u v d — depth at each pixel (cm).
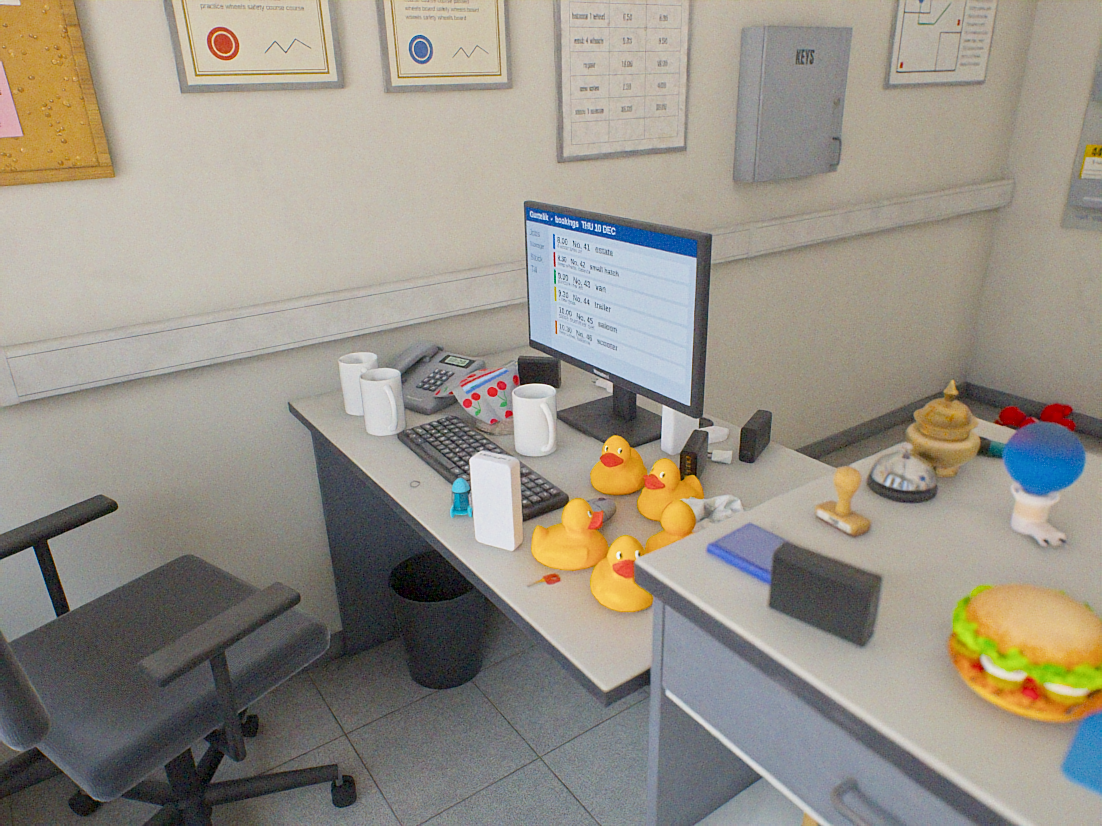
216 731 135.3
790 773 80.7
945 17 278.2
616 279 149.5
